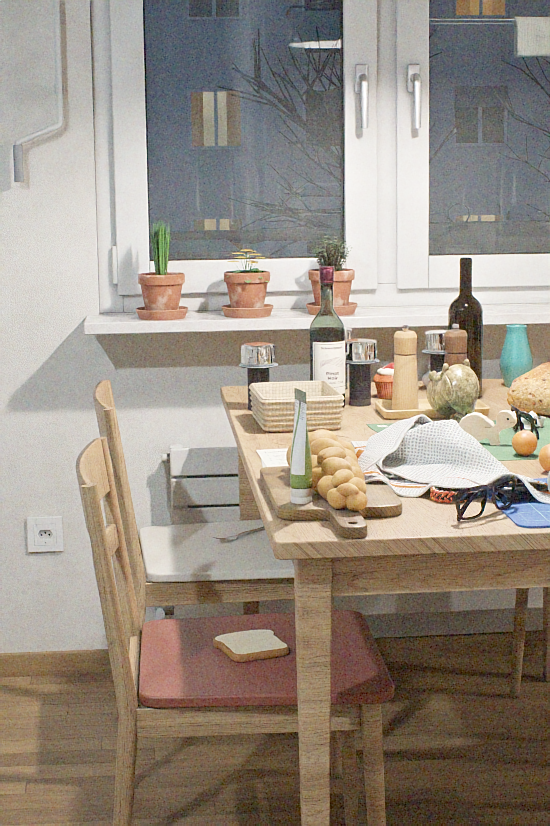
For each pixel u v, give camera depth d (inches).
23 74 132.86
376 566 82.50
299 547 79.99
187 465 137.51
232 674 91.41
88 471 93.61
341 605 141.26
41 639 142.23
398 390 117.25
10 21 131.94
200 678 90.78
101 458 98.76
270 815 111.52
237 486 138.29
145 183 135.59
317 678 82.92
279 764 120.93
